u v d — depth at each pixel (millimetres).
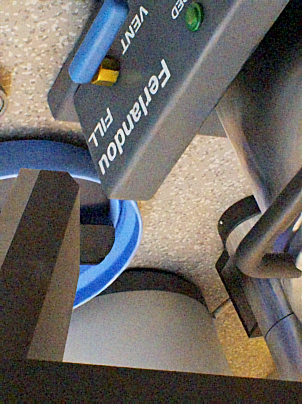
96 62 531
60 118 604
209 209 767
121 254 734
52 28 573
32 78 600
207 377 94
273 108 503
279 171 501
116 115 545
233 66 495
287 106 493
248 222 758
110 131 549
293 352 702
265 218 451
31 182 152
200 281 848
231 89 542
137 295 782
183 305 802
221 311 862
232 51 486
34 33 572
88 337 755
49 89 611
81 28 580
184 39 493
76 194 153
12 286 126
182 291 813
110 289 778
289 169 492
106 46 524
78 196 155
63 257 143
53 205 145
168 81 503
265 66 509
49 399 91
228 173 737
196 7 482
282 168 498
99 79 539
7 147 629
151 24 519
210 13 476
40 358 128
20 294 124
